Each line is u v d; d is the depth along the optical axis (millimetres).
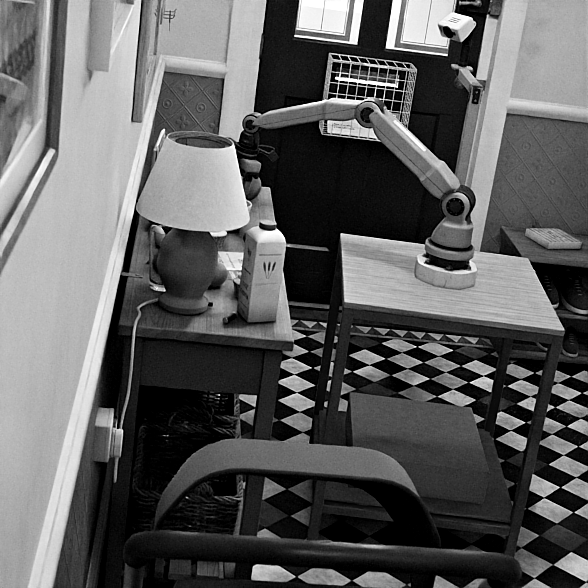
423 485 3295
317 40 4635
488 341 4897
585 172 4837
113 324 2799
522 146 4777
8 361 961
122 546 2734
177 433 3273
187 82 4585
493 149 4751
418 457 3307
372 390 4290
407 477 1686
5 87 752
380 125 3178
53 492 1515
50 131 979
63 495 1530
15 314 975
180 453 3128
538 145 4781
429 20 4649
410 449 3346
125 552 1367
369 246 3476
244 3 4480
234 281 2738
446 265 3234
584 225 4919
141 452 2957
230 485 3028
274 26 4593
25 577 1281
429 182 3182
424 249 3522
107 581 2765
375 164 4832
